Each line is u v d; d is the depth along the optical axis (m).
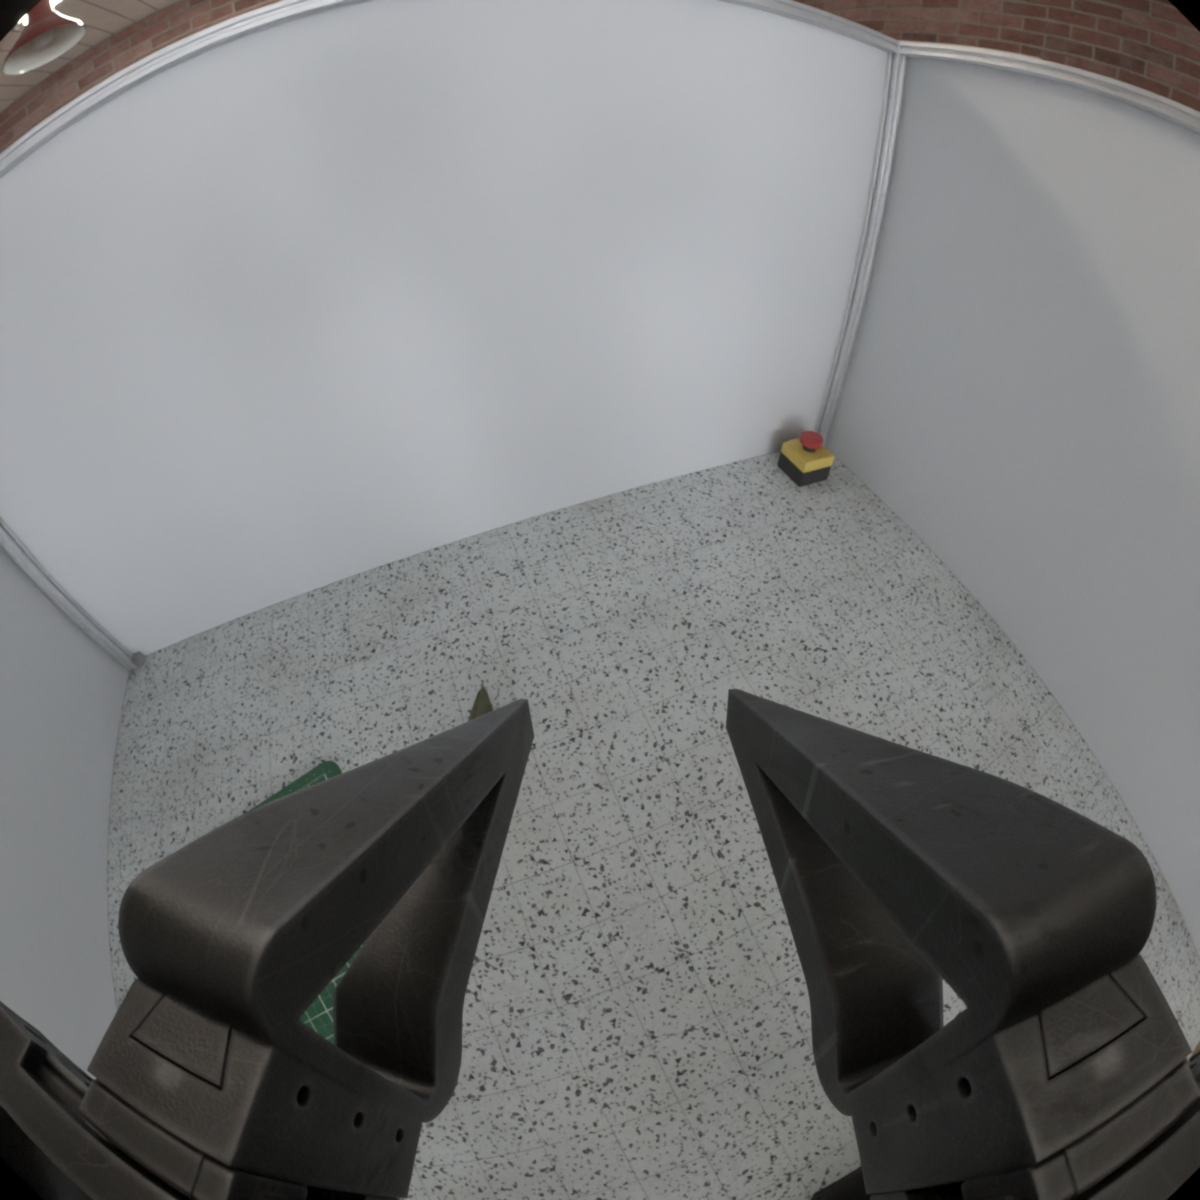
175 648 0.627
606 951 0.398
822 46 0.323
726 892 0.429
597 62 0.314
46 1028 0.166
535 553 0.720
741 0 0.261
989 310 0.448
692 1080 0.313
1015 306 0.410
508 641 0.625
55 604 0.448
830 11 1.371
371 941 0.058
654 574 0.687
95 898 0.350
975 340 0.489
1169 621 0.332
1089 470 0.399
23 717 0.340
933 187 0.424
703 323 0.612
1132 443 0.332
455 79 0.291
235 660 0.613
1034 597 0.530
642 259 0.514
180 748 0.521
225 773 0.504
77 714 0.447
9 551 0.358
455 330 0.503
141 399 0.378
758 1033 0.337
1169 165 0.138
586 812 0.488
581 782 0.509
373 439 0.562
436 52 0.262
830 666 0.584
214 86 0.195
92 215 0.214
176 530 0.512
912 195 0.460
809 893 0.061
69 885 0.317
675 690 0.574
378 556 0.701
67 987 0.230
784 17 0.290
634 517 0.761
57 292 0.240
